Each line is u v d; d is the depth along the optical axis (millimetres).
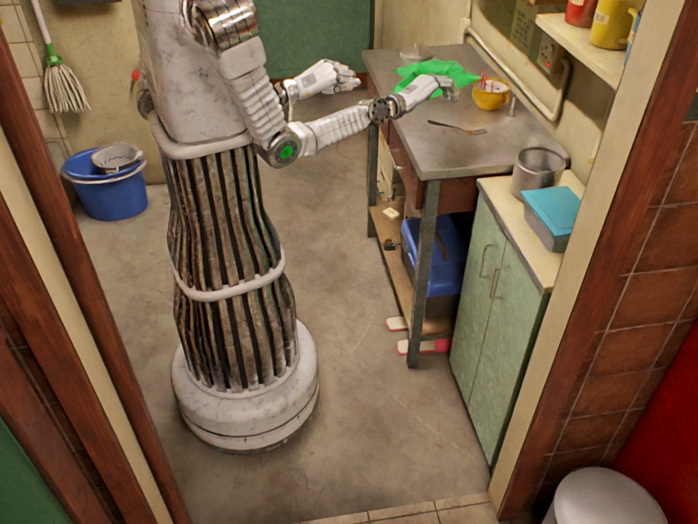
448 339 2133
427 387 2031
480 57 2081
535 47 1701
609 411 1387
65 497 992
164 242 2644
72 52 2512
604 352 1222
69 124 2718
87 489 1093
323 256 2565
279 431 1781
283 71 3689
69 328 953
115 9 2428
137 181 2706
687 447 1263
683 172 929
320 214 2800
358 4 3499
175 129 1191
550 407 1308
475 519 1679
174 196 1347
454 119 1728
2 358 820
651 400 1371
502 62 1903
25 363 974
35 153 838
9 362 839
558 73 1588
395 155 1841
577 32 1185
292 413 1773
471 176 1587
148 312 2311
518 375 1439
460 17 2272
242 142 1270
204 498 1731
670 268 1080
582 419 1391
